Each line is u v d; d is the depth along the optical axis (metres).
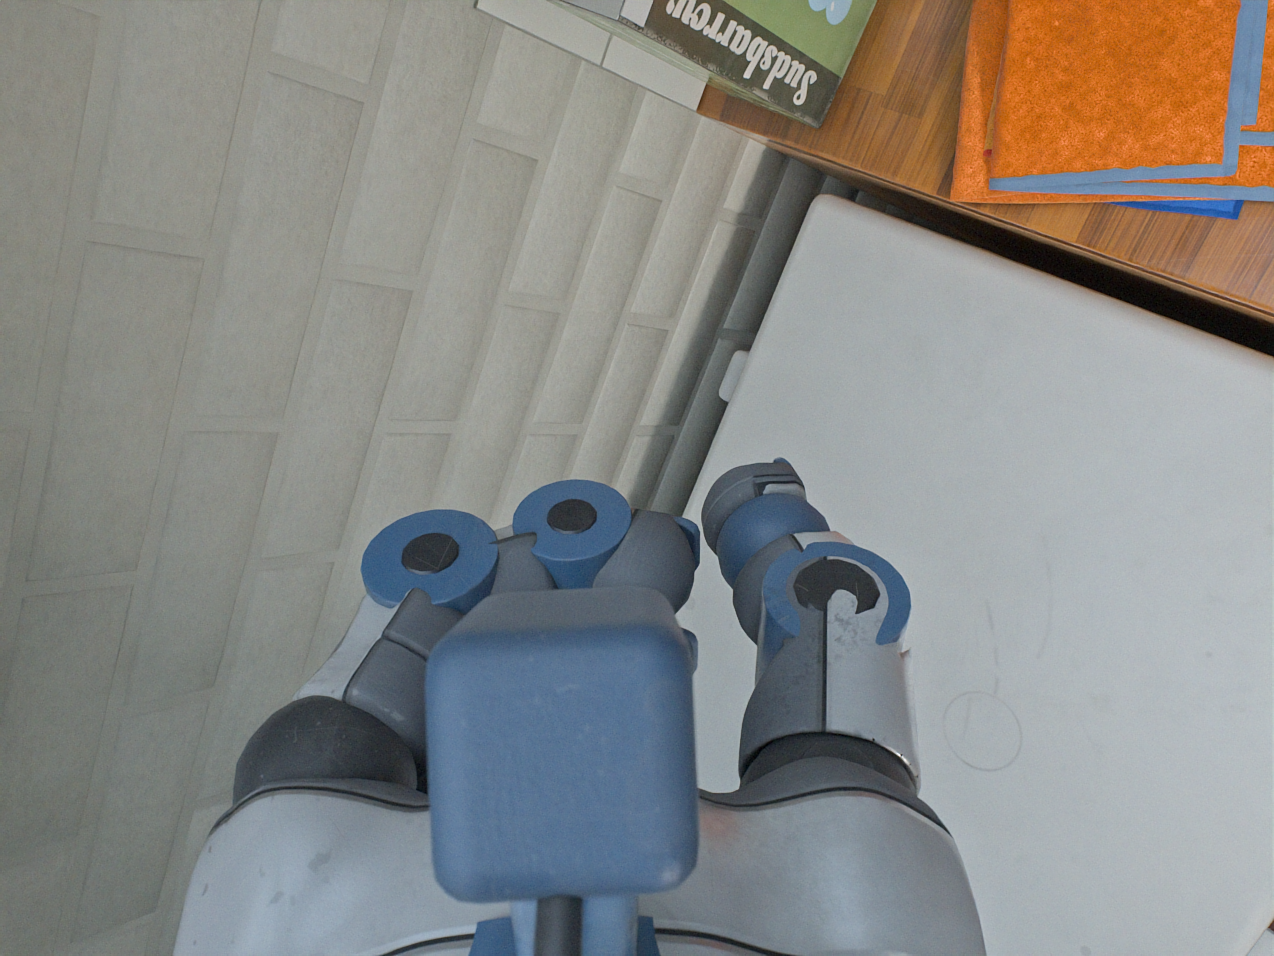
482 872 0.060
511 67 0.636
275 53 0.525
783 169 0.913
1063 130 0.577
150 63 0.481
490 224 0.685
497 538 0.165
